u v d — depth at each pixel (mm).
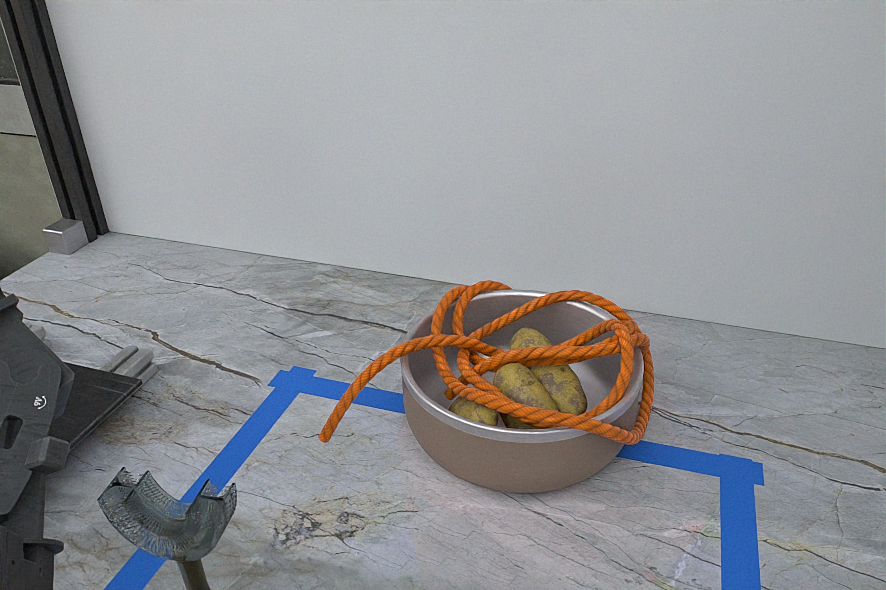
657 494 577
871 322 736
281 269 918
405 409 608
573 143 742
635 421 655
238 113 854
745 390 691
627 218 765
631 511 562
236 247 963
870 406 666
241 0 778
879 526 543
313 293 864
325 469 607
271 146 863
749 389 692
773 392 687
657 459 611
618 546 533
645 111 702
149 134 913
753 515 556
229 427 655
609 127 721
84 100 918
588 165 749
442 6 713
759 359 734
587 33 682
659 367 725
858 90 632
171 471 607
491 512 564
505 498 576
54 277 909
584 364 695
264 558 528
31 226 1695
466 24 714
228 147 884
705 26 646
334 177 857
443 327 681
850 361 728
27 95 893
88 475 604
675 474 596
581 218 782
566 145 745
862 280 717
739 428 644
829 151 666
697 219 741
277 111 835
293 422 660
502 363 597
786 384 698
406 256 882
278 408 678
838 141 659
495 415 552
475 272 862
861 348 748
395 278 893
